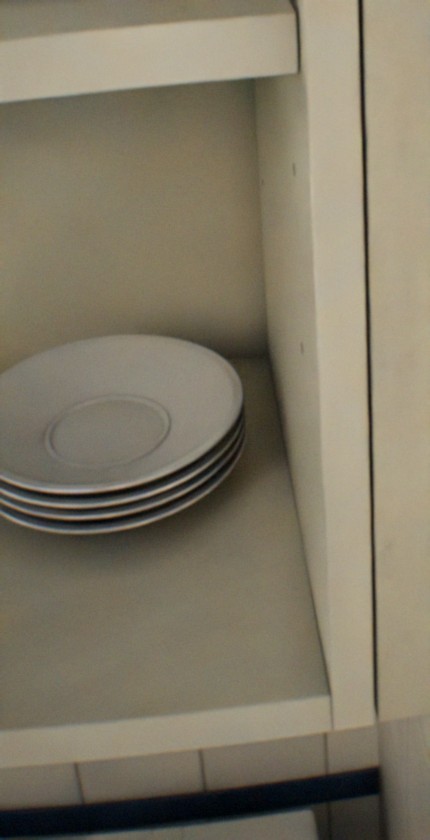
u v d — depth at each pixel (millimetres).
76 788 780
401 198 355
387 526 394
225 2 363
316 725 419
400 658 416
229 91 619
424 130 348
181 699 415
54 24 347
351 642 408
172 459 505
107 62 337
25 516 493
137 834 711
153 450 531
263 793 802
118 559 497
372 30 335
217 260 651
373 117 344
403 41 338
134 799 790
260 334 670
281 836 708
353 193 350
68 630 452
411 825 669
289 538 508
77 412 567
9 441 529
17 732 400
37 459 520
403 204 355
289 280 464
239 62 343
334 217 352
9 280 634
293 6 359
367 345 378
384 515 393
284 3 356
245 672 428
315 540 433
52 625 455
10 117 604
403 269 363
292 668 429
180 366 590
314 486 417
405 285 365
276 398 628
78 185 623
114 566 492
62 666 432
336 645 408
